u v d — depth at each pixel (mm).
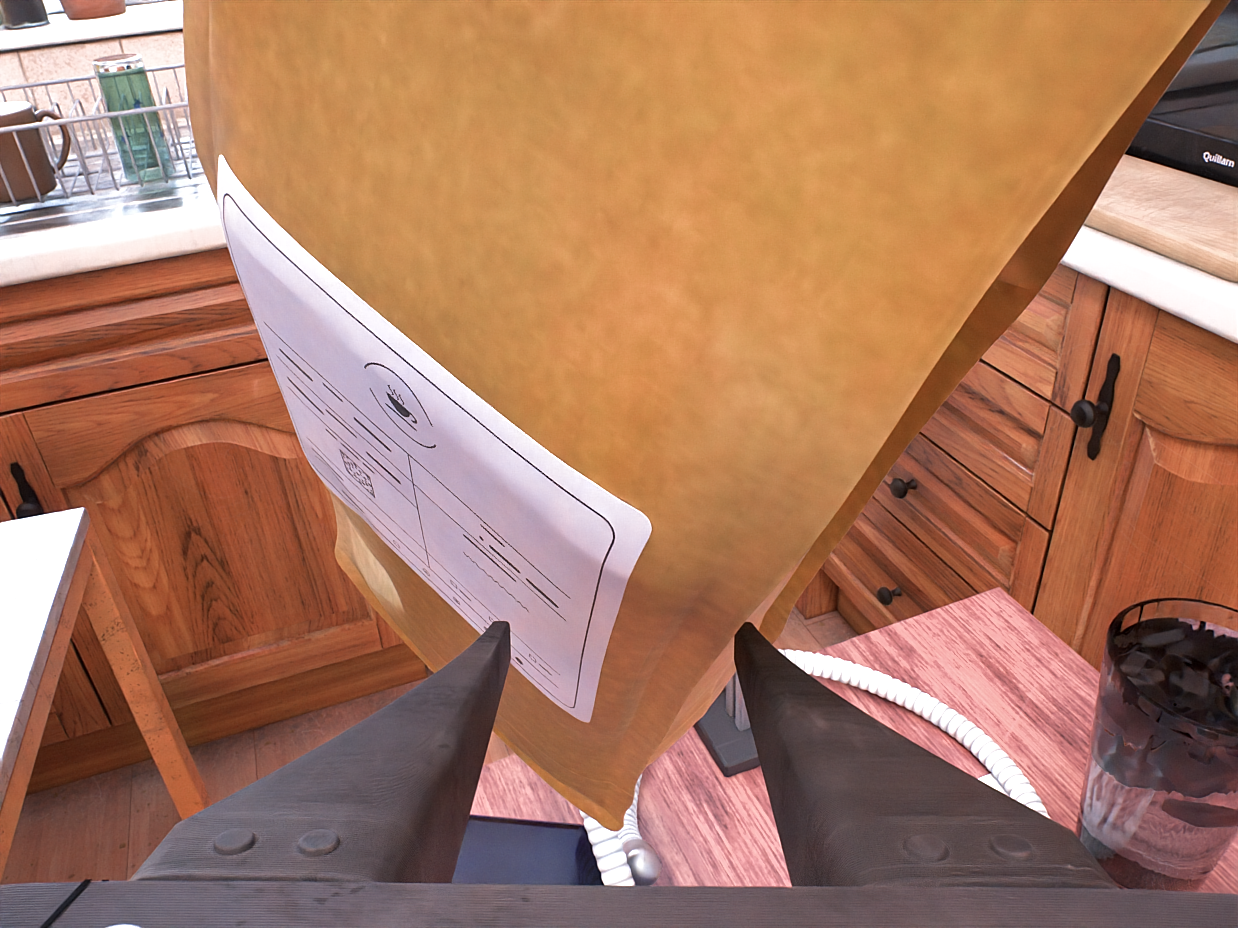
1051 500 1114
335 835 107
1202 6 79
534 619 196
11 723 680
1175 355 907
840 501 126
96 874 1440
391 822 112
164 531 1362
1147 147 1092
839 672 614
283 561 1455
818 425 120
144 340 1230
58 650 786
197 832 109
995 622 667
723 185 113
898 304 107
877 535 1517
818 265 110
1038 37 87
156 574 1390
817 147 104
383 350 161
